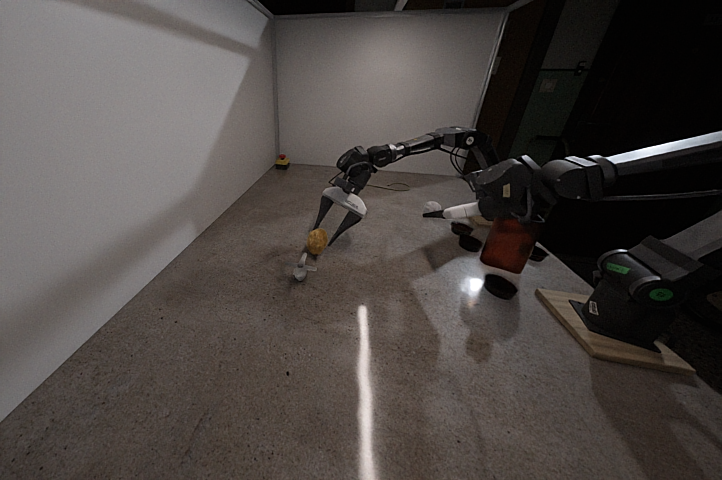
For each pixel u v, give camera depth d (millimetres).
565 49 1377
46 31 332
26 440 305
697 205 1531
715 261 352
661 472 289
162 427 319
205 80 693
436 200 992
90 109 396
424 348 423
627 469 291
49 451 296
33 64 321
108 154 432
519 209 417
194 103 654
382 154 649
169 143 576
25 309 336
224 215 844
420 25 1057
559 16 1323
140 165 501
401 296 528
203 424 322
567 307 491
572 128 1506
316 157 1397
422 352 416
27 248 332
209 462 290
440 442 310
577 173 368
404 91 1171
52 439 306
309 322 465
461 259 648
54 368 377
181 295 519
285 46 1197
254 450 300
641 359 398
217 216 825
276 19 1142
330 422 327
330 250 673
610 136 1530
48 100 340
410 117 1212
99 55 402
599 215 1723
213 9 701
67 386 360
